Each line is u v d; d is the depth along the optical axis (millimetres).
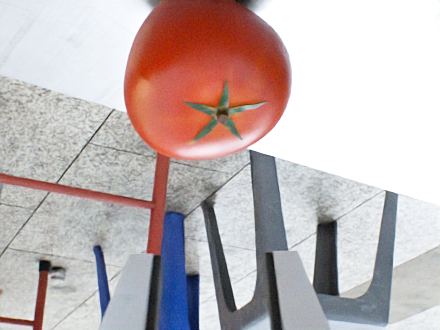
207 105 306
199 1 307
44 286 2091
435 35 354
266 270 210
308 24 348
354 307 1528
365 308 1536
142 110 311
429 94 396
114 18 345
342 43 359
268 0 334
